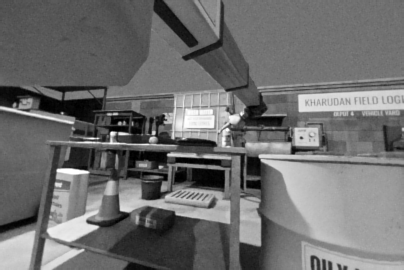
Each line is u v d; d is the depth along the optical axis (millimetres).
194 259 592
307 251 380
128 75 116
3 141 973
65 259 795
